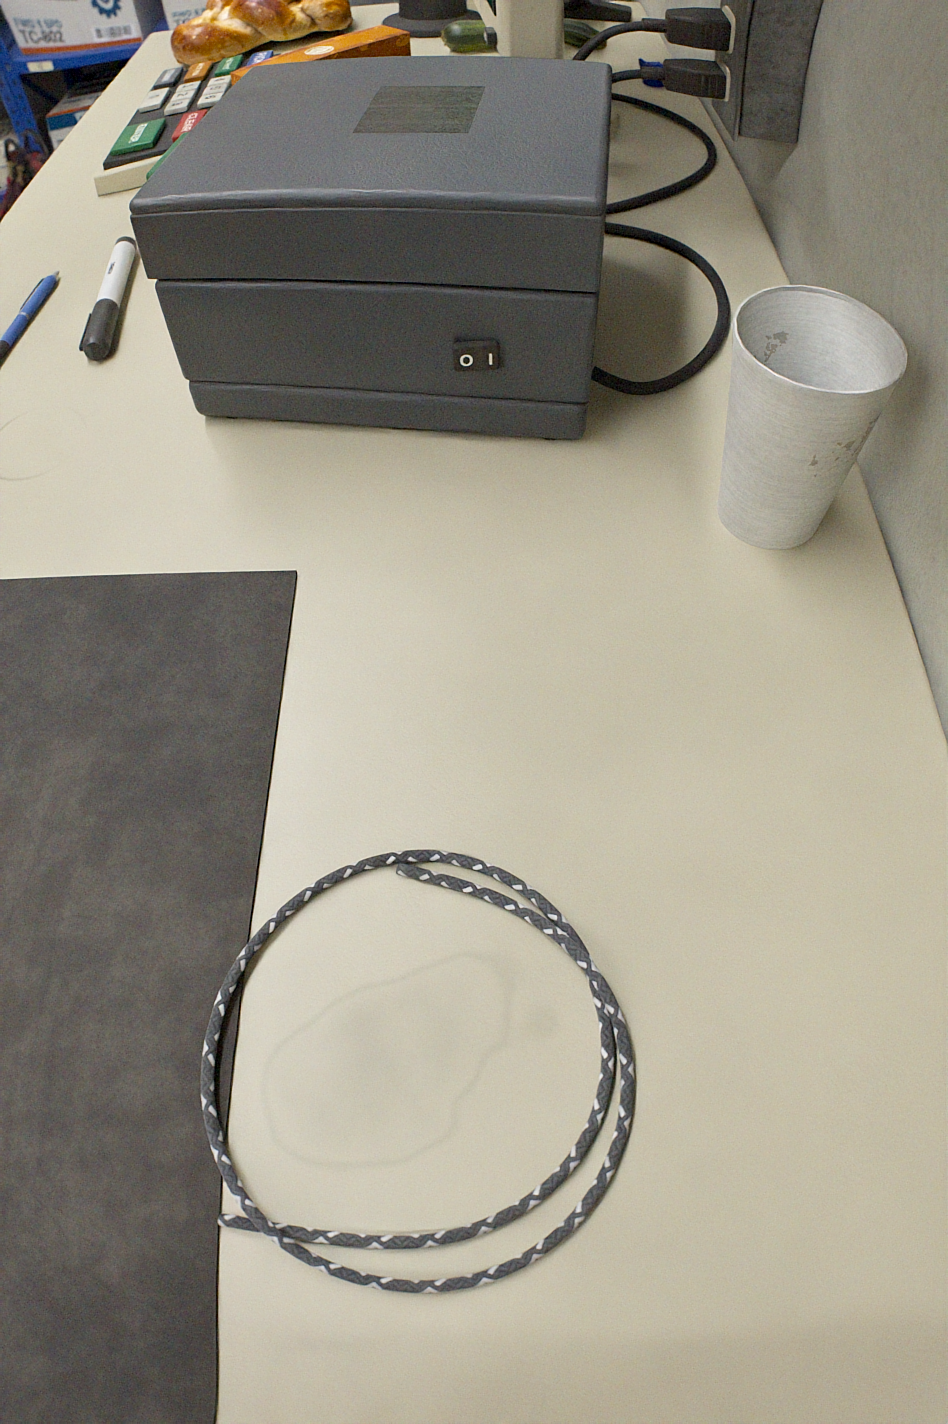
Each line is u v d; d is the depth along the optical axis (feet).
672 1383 0.886
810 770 1.304
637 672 1.406
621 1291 0.960
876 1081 1.070
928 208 1.228
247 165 1.387
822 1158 1.026
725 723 1.351
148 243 1.421
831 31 1.477
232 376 1.644
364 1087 1.101
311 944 1.199
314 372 1.611
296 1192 1.038
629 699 1.381
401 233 1.361
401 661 1.437
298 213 1.352
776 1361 0.888
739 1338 0.910
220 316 1.535
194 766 1.317
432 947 1.190
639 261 1.989
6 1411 0.871
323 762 1.345
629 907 1.207
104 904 1.213
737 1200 1.008
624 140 2.330
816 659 1.405
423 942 1.194
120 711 1.374
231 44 2.797
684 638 1.437
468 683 1.409
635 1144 1.052
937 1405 0.862
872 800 1.274
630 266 1.979
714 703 1.370
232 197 1.340
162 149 2.255
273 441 1.720
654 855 1.245
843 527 1.547
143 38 6.965
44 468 1.714
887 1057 1.085
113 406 1.800
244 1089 1.104
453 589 1.510
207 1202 1.023
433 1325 0.948
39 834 1.268
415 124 1.433
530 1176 1.039
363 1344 0.936
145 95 2.620
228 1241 1.006
